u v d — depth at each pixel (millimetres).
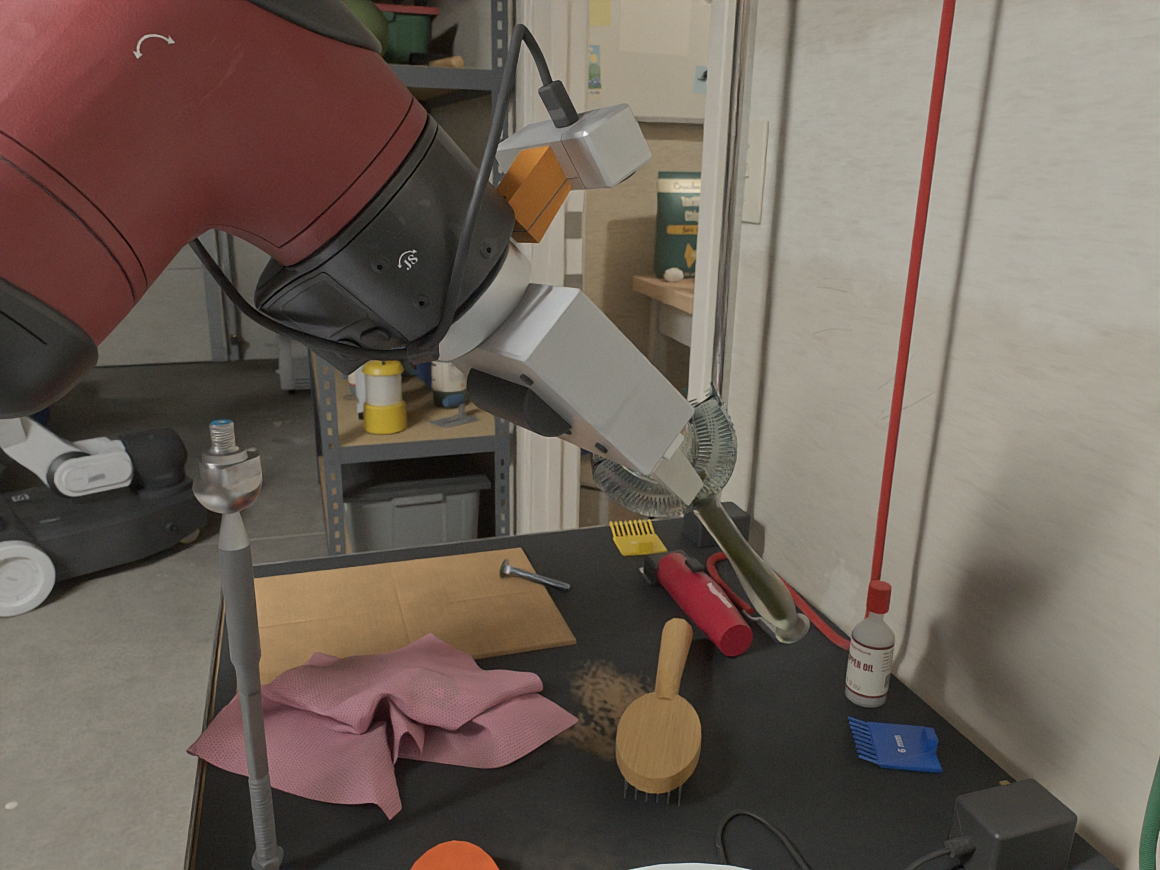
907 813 623
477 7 2348
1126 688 608
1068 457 640
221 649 805
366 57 316
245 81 283
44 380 251
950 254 739
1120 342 593
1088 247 611
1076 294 623
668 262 2630
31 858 1574
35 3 252
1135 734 604
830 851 588
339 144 304
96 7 256
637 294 2794
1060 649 660
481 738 688
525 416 374
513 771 656
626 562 995
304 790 629
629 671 786
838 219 885
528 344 336
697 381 1191
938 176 746
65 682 2086
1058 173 630
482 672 745
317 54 298
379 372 2176
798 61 932
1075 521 639
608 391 354
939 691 793
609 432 358
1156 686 586
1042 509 666
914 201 776
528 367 337
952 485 757
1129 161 577
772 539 1060
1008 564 703
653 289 2572
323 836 590
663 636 784
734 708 737
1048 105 634
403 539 2349
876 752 681
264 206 307
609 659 804
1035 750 691
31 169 237
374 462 2471
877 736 699
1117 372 597
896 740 694
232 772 648
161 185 267
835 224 891
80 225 247
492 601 894
